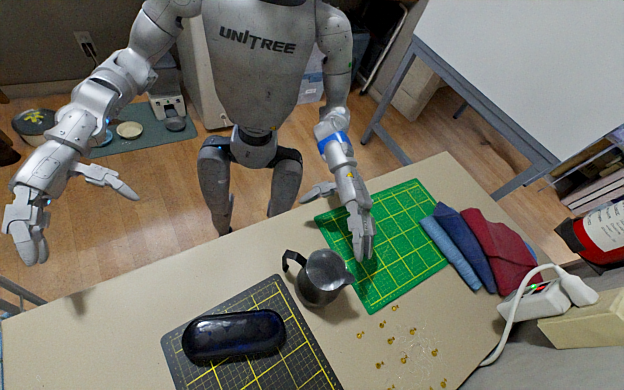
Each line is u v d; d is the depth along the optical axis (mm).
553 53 940
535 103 1027
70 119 372
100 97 396
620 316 360
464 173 834
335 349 471
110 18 1444
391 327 516
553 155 1034
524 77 1031
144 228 1284
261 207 1503
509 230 696
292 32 472
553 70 954
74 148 378
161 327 427
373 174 1863
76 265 1132
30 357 372
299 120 1988
